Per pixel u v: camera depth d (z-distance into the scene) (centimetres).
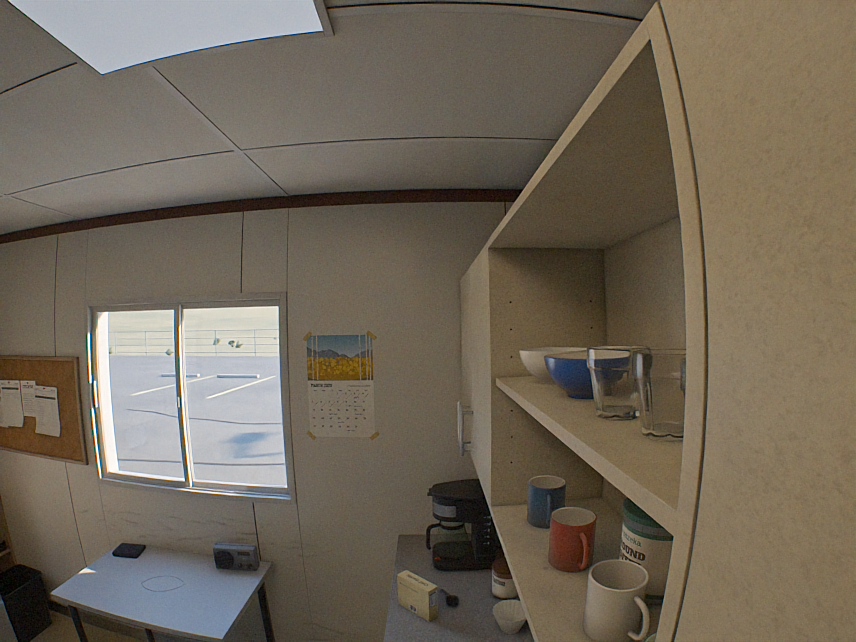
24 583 171.0
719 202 17.7
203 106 99.0
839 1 8.2
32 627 151.3
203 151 128.2
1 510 178.7
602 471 35.5
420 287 185.7
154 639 181.3
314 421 184.3
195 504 183.3
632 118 32.8
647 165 43.5
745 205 15.8
